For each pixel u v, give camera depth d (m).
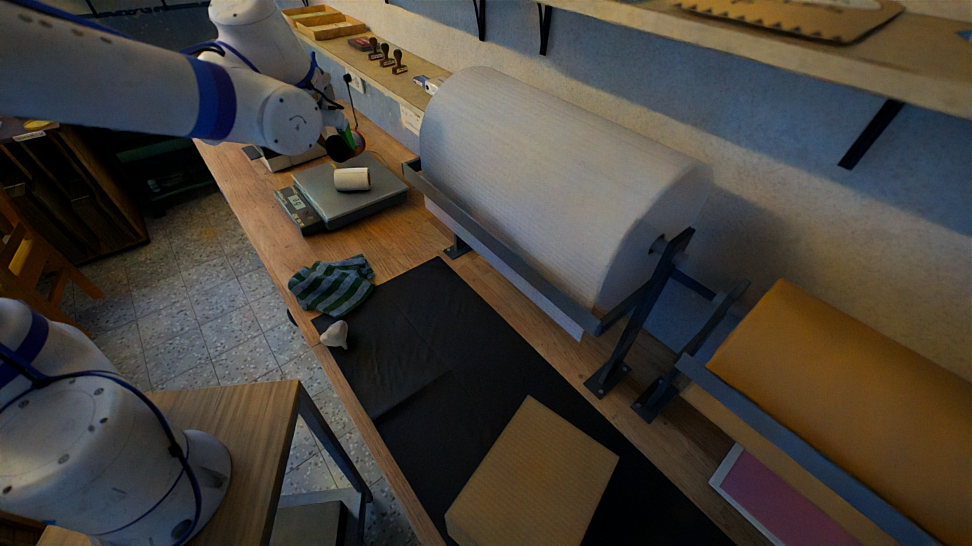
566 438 0.650
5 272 1.586
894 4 0.407
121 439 0.493
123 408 0.504
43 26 0.346
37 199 2.033
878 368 0.459
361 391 0.847
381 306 1.016
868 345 0.475
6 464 0.444
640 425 0.811
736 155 0.648
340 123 0.821
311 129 0.582
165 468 0.565
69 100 0.366
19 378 0.510
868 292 0.587
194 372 1.833
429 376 0.876
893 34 0.363
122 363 1.856
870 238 0.557
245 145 1.602
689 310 0.859
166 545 0.597
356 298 1.019
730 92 0.615
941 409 0.426
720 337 0.827
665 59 0.670
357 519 1.305
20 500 0.428
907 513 0.464
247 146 1.476
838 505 0.531
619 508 0.700
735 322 0.783
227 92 0.478
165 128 0.448
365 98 1.748
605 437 0.790
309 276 0.995
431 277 1.096
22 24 0.334
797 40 0.339
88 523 0.506
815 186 0.581
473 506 0.576
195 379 1.808
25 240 1.805
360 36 1.395
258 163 1.505
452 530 0.598
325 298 1.010
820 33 0.334
